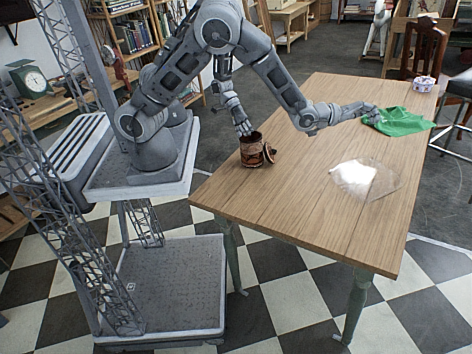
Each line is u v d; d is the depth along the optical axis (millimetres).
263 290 1733
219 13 612
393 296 1640
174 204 2368
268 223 1103
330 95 1890
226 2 637
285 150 1460
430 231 1955
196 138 1188
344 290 1691
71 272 1094
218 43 656
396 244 984
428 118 1576
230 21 622
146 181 938
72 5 809
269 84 740
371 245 990
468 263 1755
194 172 2672
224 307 1518
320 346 1476
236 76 4410
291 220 1105
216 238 1825
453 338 1453
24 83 2089
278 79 745
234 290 1749
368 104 867
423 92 1813
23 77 2081
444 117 3031
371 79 2027
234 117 1253
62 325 1673
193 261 1708
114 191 945
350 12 6042
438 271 1732
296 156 1414
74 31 849
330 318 1577
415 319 1536
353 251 978
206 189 1283
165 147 926
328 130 1569
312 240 1026
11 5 1887
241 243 2011
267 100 3690
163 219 2249
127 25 2593
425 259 1799
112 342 1420
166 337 1402
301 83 4006
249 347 1500
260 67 708
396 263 930
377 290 1674
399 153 1363
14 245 2174
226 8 620
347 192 1195
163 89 767
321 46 5170
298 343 1495
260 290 1735
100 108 1251
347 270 1787
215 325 1415
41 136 1981
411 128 1510
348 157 1373
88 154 1013
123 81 2318
